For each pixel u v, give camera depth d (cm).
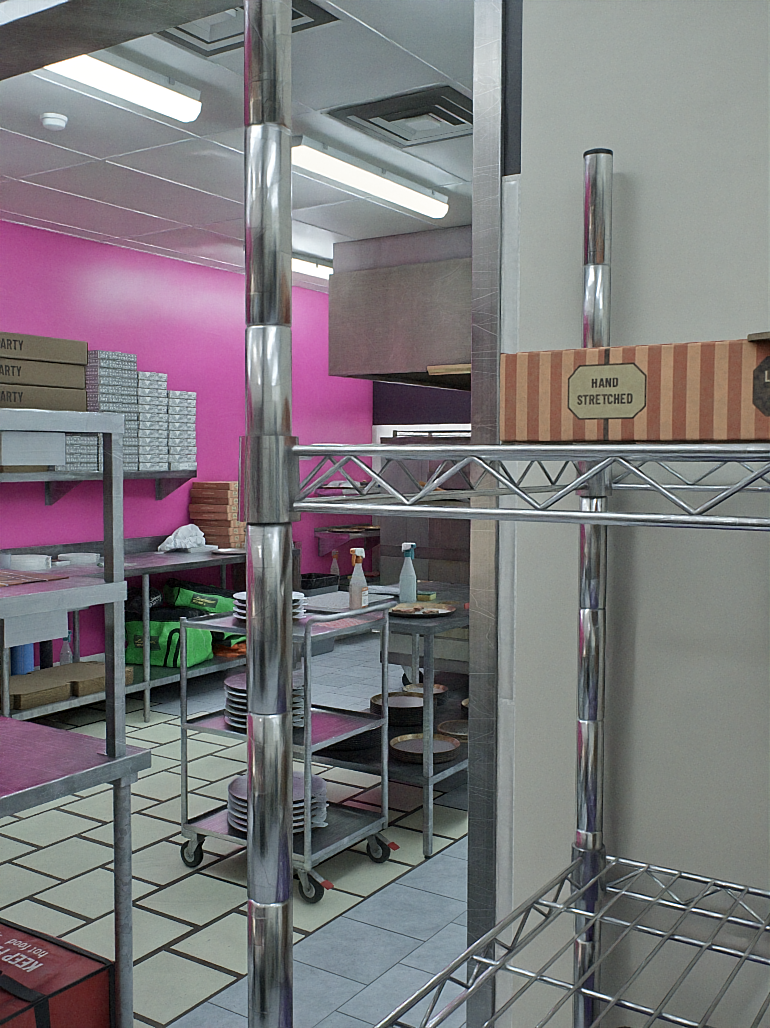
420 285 601.1
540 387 52.8
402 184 487.8
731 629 87.5
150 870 380.3
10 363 198.7
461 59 341.7
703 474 85.5
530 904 81.9
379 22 312.8
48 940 234.9
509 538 98.7
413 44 329.4
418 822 431.2
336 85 366.1
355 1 298.4
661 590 90.7
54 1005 212.5
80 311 624.5
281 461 52.2
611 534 93.0
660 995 92.4
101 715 606.7
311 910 347.4
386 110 391.3
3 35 138.9
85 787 207.0
